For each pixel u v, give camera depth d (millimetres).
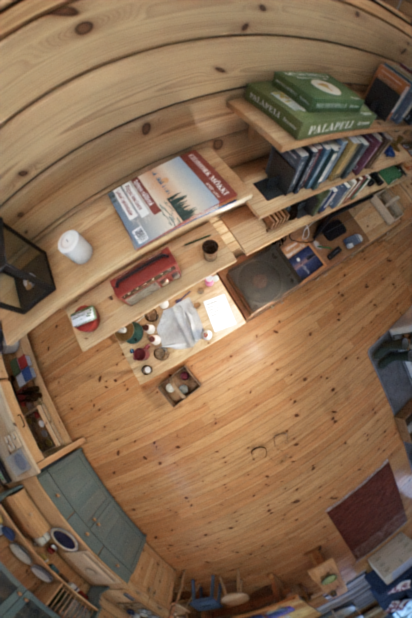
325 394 2098
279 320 2231
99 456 1988
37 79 177
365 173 759
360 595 1333
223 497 1917
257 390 2117
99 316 948
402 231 2438
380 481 1868
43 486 1184
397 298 2268
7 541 687
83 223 542
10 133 236
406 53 253
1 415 1219
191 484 1947
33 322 496
